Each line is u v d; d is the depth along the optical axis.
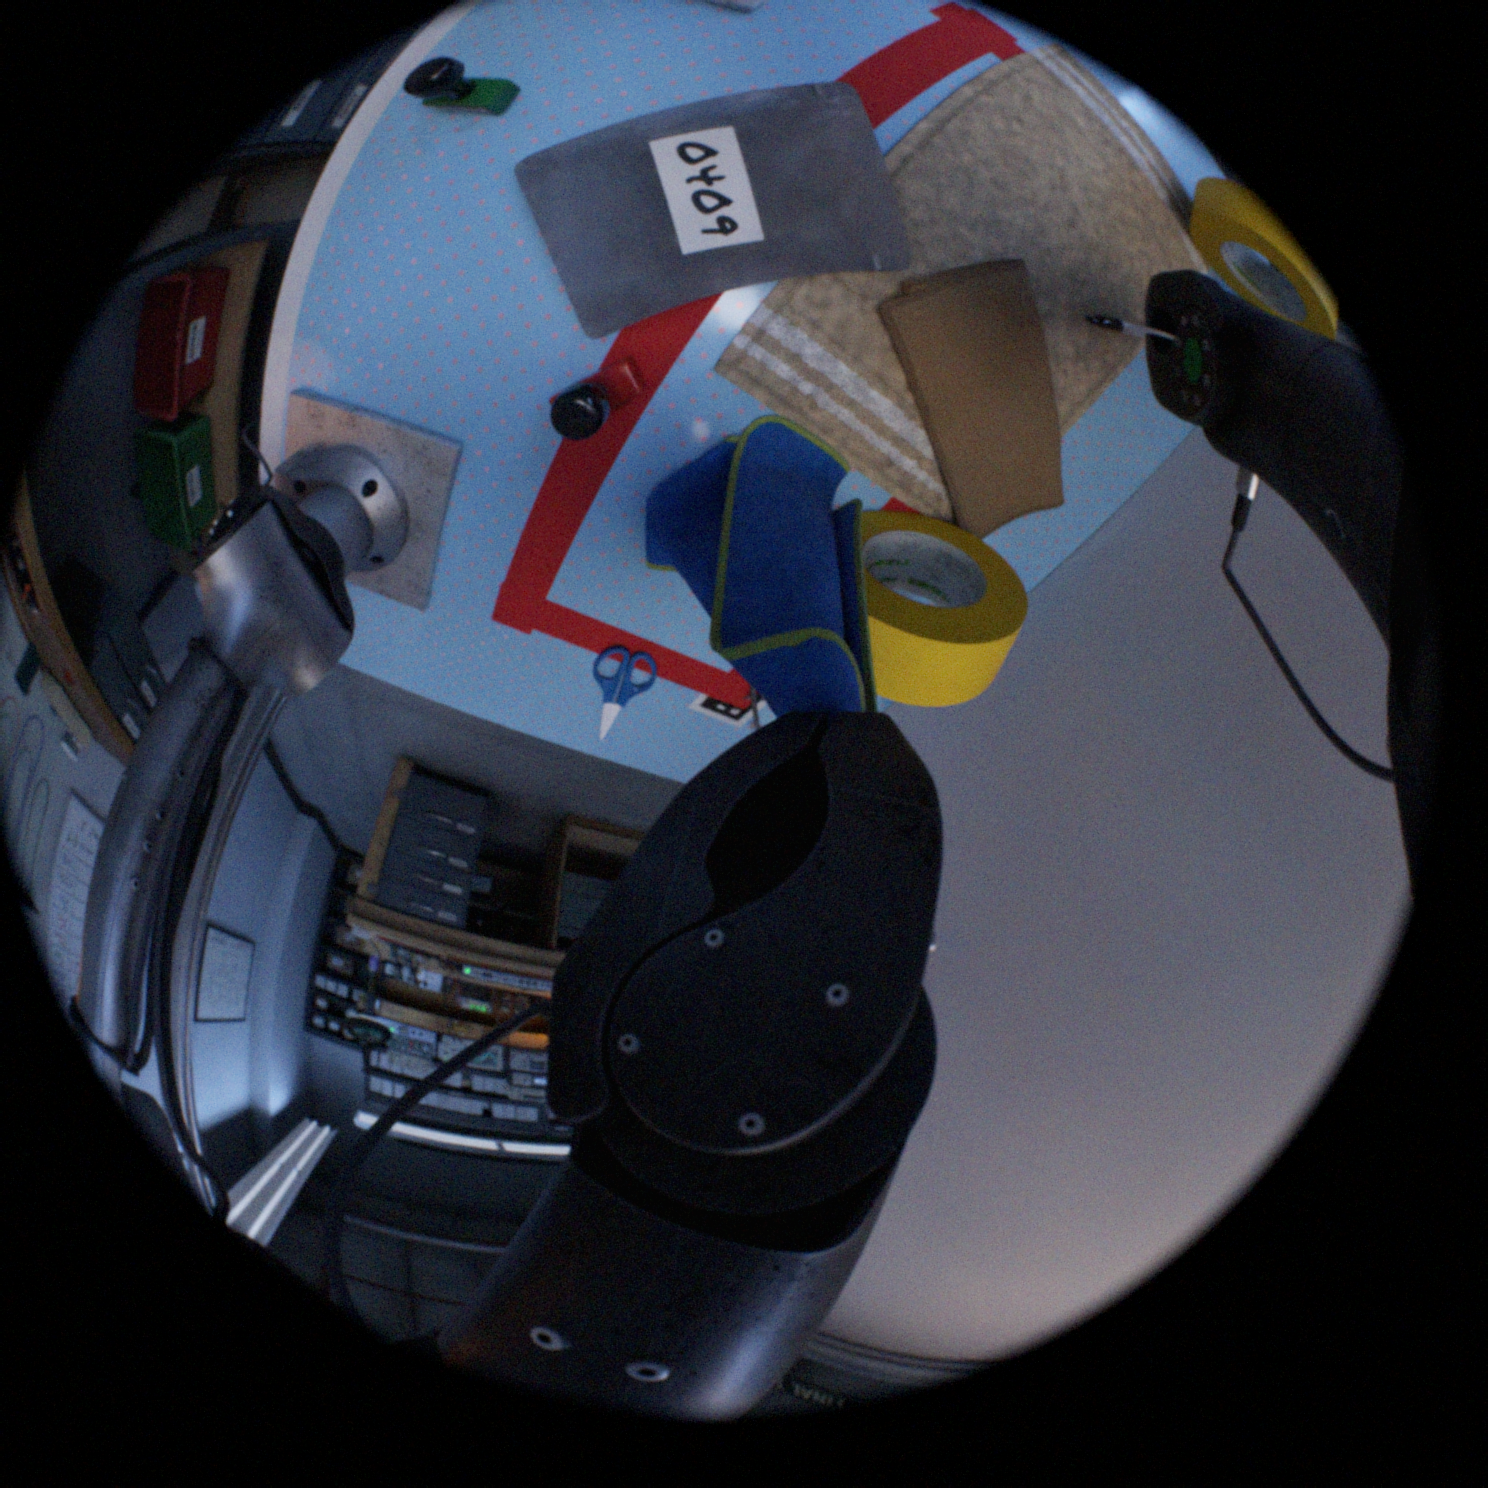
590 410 0.176
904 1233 0.153
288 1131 1.039
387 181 0.085
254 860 1.747
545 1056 1.948
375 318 0.157
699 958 0.070
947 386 0.206
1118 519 0.261
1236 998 0.084
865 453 0.251
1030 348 0.178
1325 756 0.079
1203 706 0.177
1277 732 0.120
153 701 0.464
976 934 0.277
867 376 0.213
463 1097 1.784
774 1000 0.060
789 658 0.147
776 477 0.243
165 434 0.323
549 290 0.172
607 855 2.647
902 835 0.081
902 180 0.116
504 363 0.201
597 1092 0.050
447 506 0.267
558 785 2.145
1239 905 0.113
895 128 0.090
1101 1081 0.135
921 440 0.241
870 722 0.126
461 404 0.216
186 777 0.106
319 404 0.181
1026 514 0.275
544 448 0.247
